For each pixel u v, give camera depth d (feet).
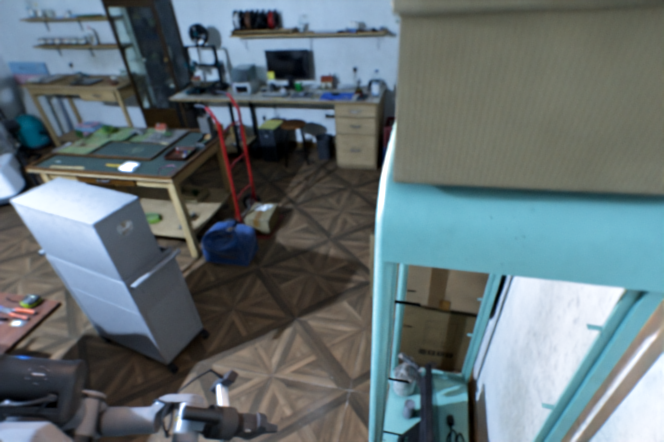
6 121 10.012
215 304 9.190
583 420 2.733
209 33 14.383
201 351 8.108
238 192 13.499
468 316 6.391
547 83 1.335
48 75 16.211
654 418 1.991
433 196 1.803
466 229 1.791
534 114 1.419
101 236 5.627
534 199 1.709
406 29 1.301
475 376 6.971
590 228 1.660
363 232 11.189
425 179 1.720
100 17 14.427
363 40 13.287
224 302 9.227
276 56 13.861
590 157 1.497
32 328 5.554
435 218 1.810
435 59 1.351
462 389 6.598
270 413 6.926
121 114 17.578
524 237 1.739
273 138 14.549
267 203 11.686
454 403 6.405
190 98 14.101
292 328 8.475
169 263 6.943
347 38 13.368
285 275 9.882
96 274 6.404
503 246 1.786
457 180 1.690
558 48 1.254
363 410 6.875
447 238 1.835
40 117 18.158
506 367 4.945
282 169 14.750
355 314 8.699
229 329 8.549
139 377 7.677
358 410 6.881
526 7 1.170
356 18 12.920
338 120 13.321
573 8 1.175
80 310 9.273
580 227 1.669
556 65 1.290
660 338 2.014
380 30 12.702
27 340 8.610
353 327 8.403
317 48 13.807
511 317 5.001
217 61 14.019
